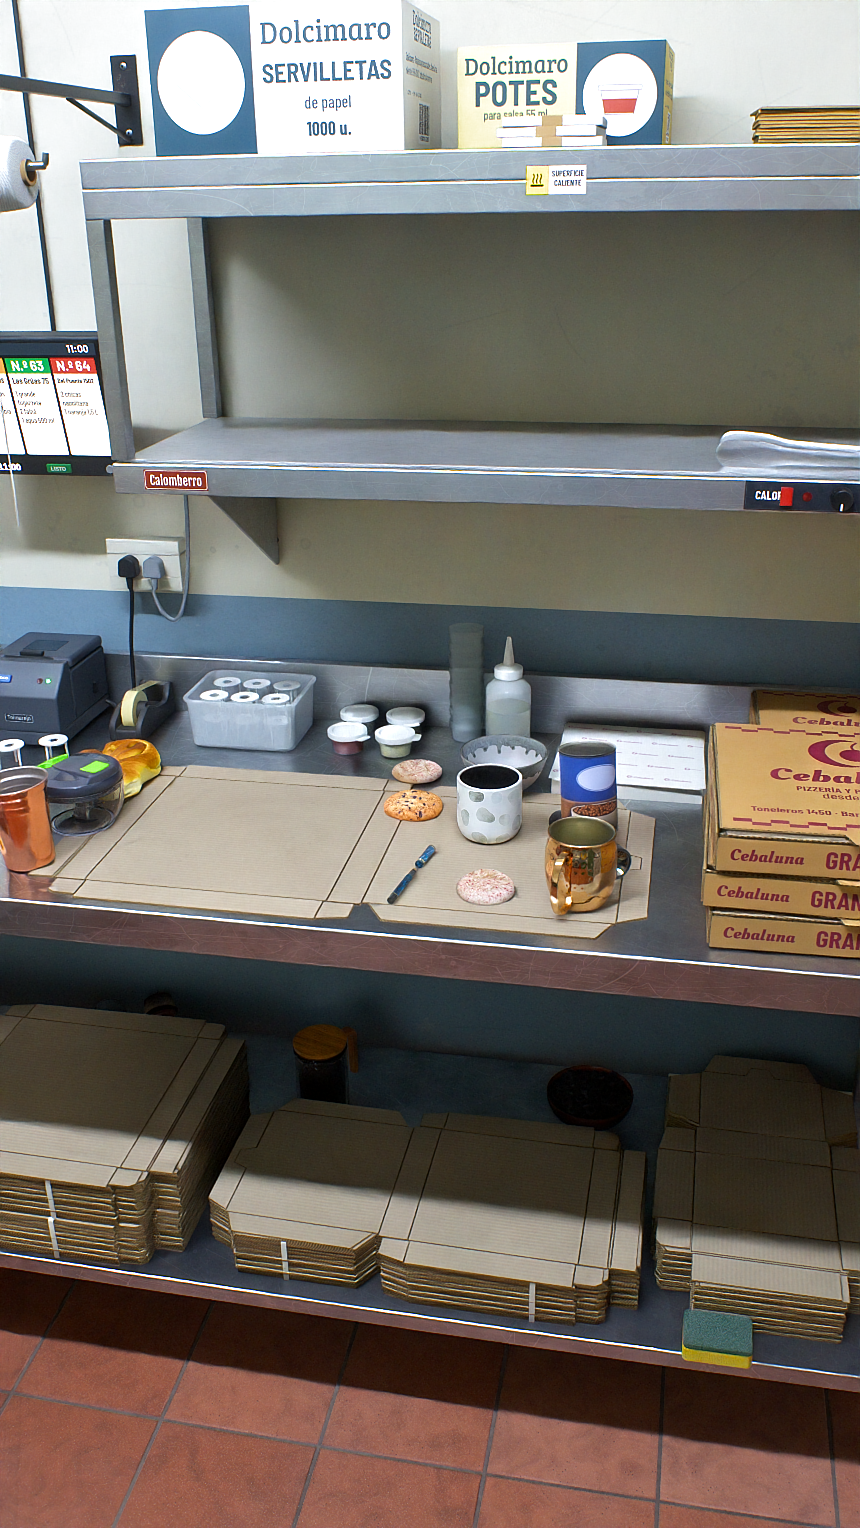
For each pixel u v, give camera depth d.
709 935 1.517
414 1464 1.892
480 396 1.965
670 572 2.018
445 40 1.776
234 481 1.697
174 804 1.891
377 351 1.968
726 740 1.697
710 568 2.003
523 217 1.850
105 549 2.190
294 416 2.033
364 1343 2.097
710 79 1.733
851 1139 2.075
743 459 1.607
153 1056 2.165
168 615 2.150
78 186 1.953
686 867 1.698
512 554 2.056
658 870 1.692
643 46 1.522
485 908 1.604
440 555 2.080
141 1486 1.864
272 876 1.687
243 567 2.154
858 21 1.672
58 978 2.592
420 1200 1.951
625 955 1.506
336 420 1.988
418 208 1.516
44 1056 2.169
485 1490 1.851
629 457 1.679
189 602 2.199
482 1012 2.424
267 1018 2.529
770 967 1.477
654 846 1.753
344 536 2.098
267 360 2.006
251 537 1.990
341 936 1.569
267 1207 1.941
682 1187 1.966
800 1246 1.850
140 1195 1.897
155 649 2.248
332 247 1.918
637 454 1.697
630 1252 1.847
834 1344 1.787
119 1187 1.893
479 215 1.860
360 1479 1.871
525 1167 2.013
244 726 2.171
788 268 1.809
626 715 2.085
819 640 2.016
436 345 1.947
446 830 1.801
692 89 1.742
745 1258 1.833
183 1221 1.963
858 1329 1.810
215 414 2.023
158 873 1.699
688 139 1.768
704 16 1.704
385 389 1.989
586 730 2.065
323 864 1.715
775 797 1.537
